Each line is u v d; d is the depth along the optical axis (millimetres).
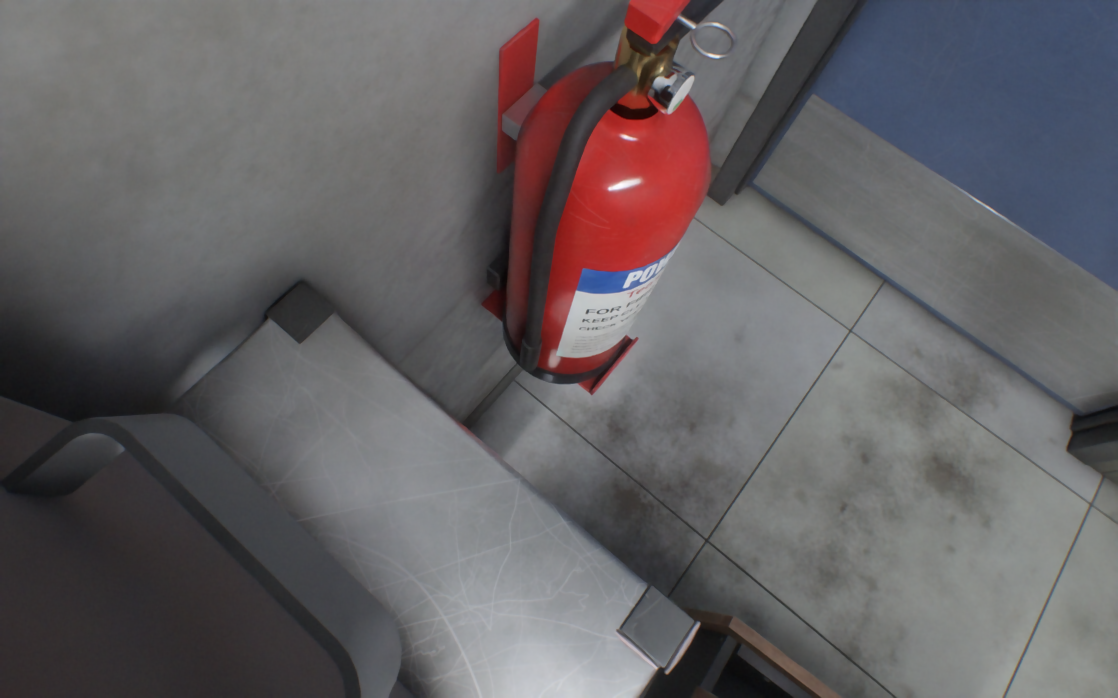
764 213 1513
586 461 1268
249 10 249
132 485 249
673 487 1262
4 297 245
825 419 1337
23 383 280
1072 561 1266
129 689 133
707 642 910
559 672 324
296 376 370
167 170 268
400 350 646
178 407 359
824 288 1451
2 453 183
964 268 1287
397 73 350
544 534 348
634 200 405
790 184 1432
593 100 347
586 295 510
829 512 1266
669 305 1407
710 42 839
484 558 342
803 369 1374
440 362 794
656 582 1195
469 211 556
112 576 171
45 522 167
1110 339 1187
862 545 1247
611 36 558
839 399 1355
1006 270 1227
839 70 1158
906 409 1358
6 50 191
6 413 211
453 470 357
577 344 618
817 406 1346
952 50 1007
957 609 1217
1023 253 1177
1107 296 1130
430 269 571
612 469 1266
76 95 217
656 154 401
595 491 1248
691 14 358
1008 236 1172
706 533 1234
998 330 1343
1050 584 1247
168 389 369
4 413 210
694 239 1473
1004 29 939
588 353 647
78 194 242
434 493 352
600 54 564
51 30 198
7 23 187
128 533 205
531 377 1323
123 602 163
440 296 638
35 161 220
